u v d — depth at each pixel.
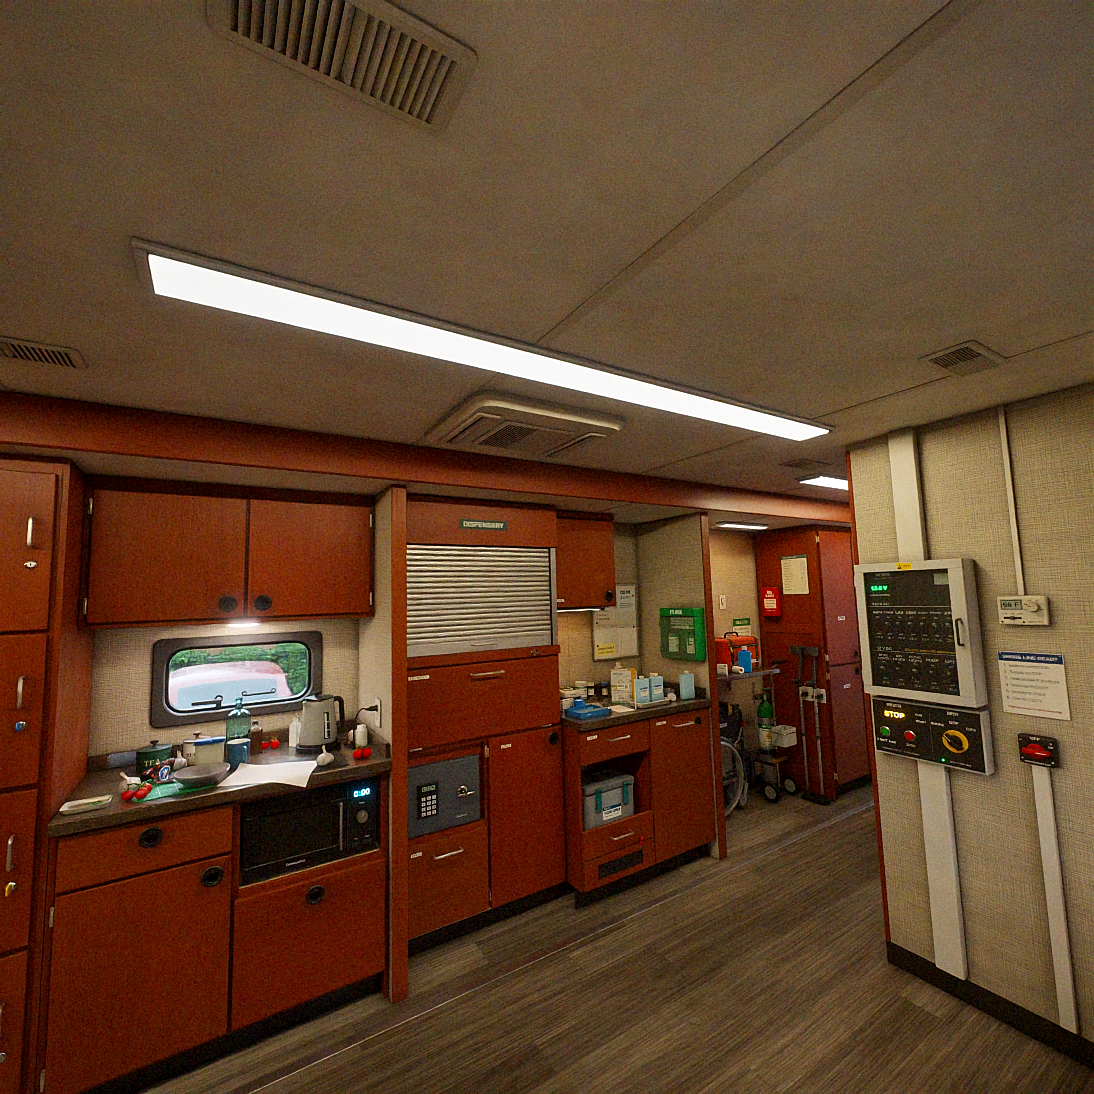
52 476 1.647
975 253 1.017
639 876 2.801
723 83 0.662
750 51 0.623
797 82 0.663
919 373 1.584
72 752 1.819
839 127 0.730
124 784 1.782
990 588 1.907
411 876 2.240
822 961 2.171
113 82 0.638
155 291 1.022
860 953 2.212
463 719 2.430
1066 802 1.723
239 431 1.827
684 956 2.225
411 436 2.052
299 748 2.209
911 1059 1.710
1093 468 1.690
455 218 0.883
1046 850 1.740
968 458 1.973
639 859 2.721
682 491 2.992
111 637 2.126
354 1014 1.963
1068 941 1.704
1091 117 0.725
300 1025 1.919
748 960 2.189
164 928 1.689
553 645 2.730
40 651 1.595
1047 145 0.770
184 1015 1.695
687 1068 1.701
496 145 0.743
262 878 1.902
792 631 4.083
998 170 0.814
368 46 0.598
